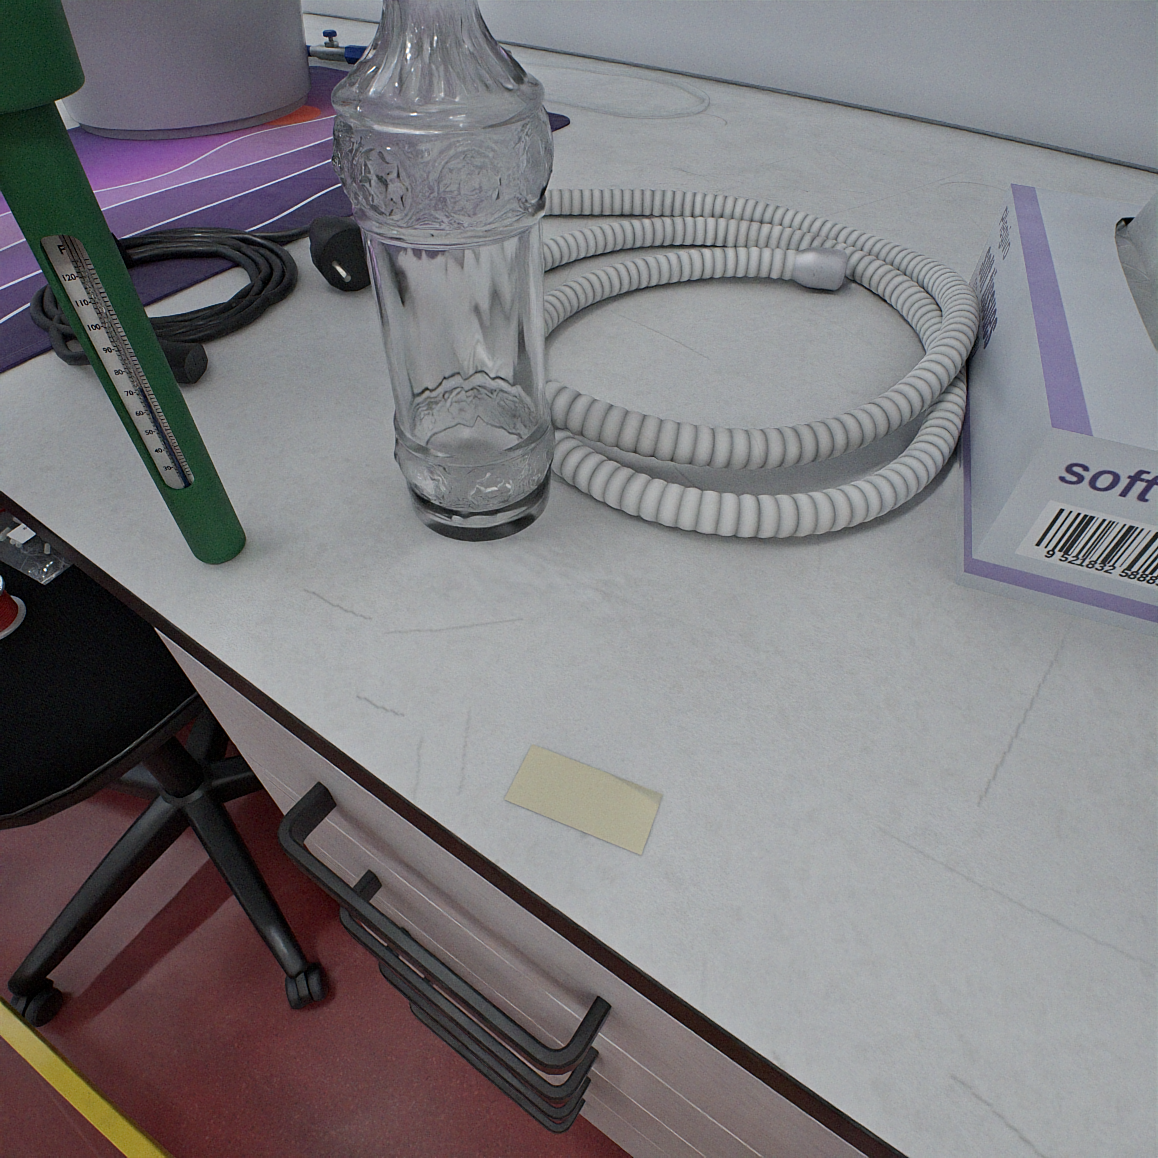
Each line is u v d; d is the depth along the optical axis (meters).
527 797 0.200
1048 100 0.594
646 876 0.186
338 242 0.377
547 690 0.224
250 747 0.473
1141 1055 0.158
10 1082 0.870
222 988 0.953
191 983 0.956
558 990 0.380
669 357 0.358
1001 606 0.250
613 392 0.336
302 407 0.325
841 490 0.267
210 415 0.320
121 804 1.127
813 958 0.173
